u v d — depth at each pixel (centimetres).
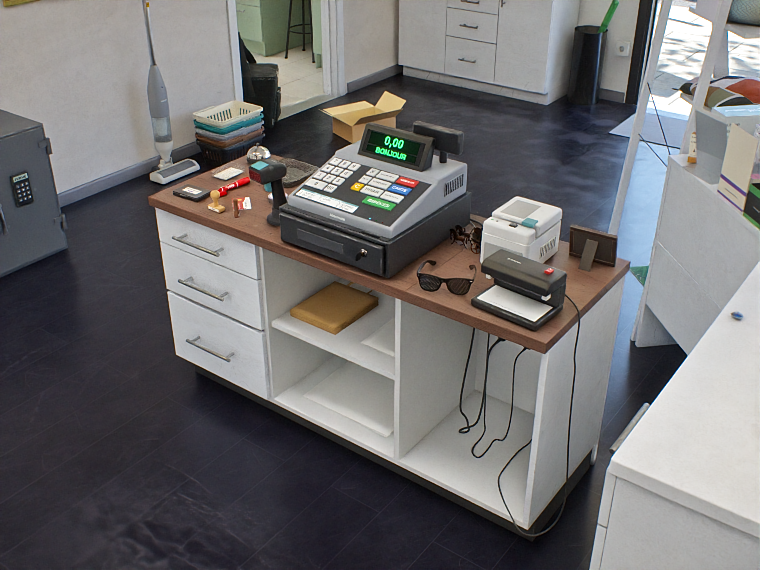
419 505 253.5
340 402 277.4
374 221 223.9
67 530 244.9
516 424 269.1
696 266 275.4
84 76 423.8
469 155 496.0
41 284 366.6
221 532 244.3
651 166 481.6
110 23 426.8
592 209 432.3
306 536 243.0
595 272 228.4
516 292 215.0
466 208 247.8
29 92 402.4
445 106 572.6
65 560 235.4
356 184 236.9
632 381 306.7
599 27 566.4
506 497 241.3
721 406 149.9
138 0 436.1
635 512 141.1
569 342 214.3
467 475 249.1
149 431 282.7
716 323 173.2
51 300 355.1
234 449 275.0
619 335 332.5
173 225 271.5
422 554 237.3
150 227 414.3
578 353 222.8
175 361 317.3
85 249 394.5
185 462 269.7
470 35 581.3
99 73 430.3
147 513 250.7
